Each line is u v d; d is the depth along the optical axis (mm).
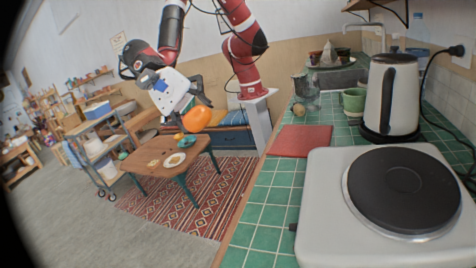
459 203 189
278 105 2328
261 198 385
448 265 156
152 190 1787
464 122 398
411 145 340
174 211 1491
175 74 414
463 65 380
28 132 4571
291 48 1955
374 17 1175
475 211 182
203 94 422
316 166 351
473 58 344
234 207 1456
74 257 1037
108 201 1693
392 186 253
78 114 3558
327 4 1654
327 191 292
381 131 391
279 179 428
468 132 382
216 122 2131
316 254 205
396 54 398
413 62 362
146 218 1439
